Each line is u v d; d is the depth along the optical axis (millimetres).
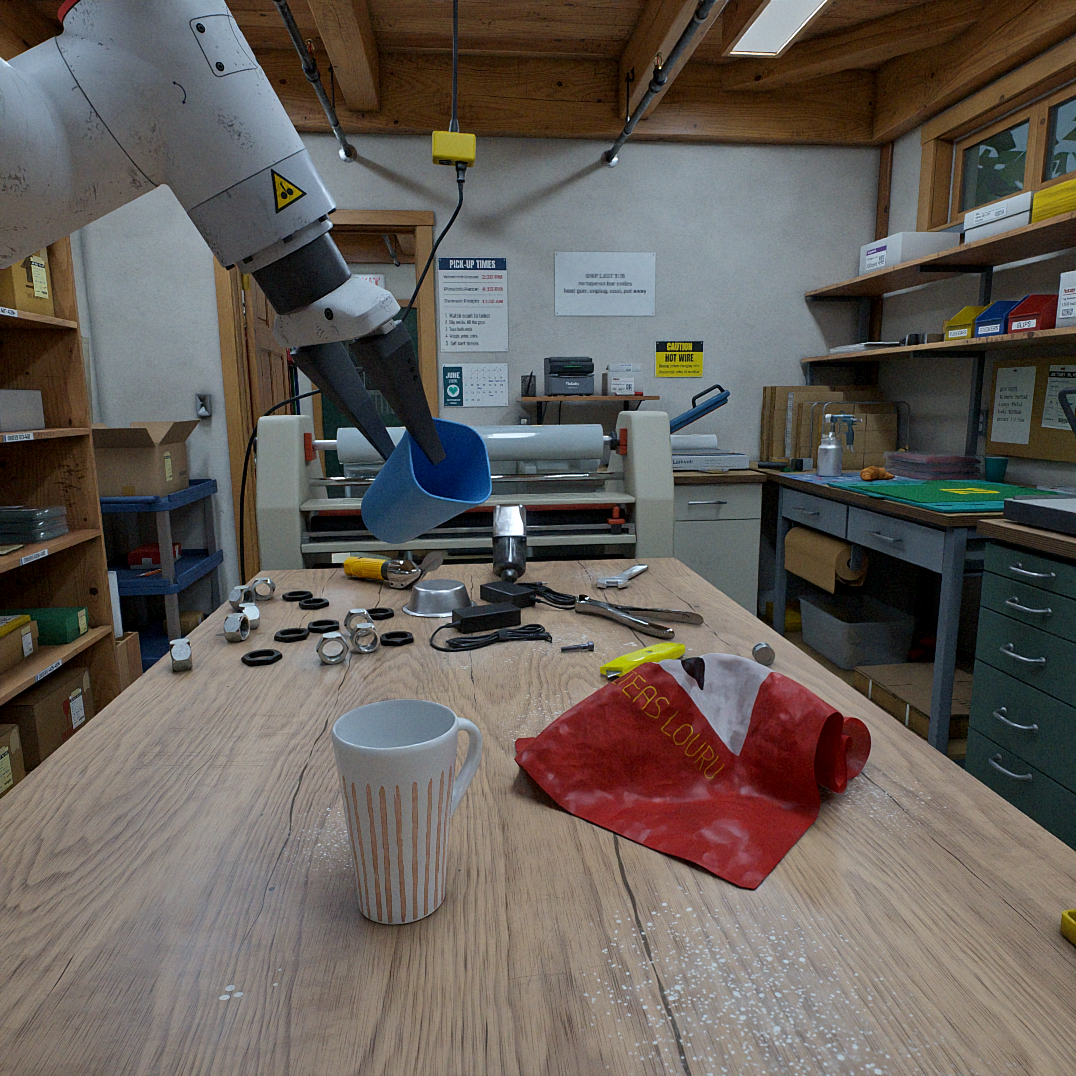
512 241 3650
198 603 3794
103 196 413
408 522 545
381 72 3381
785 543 3274
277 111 422
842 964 483
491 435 1822
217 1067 413
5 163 341
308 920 529
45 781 727
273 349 4190
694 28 2314
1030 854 596
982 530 2034
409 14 3038
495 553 1439
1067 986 464
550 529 1785
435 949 500
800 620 3480
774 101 3578
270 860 599
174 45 381
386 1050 423
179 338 3569
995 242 2487
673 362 3829
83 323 3448
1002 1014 443
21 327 2483
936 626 3444
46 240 422
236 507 3716
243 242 429
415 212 3563
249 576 3781
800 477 3141
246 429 3703
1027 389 2788
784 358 3889
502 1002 456
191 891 562
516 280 3683
